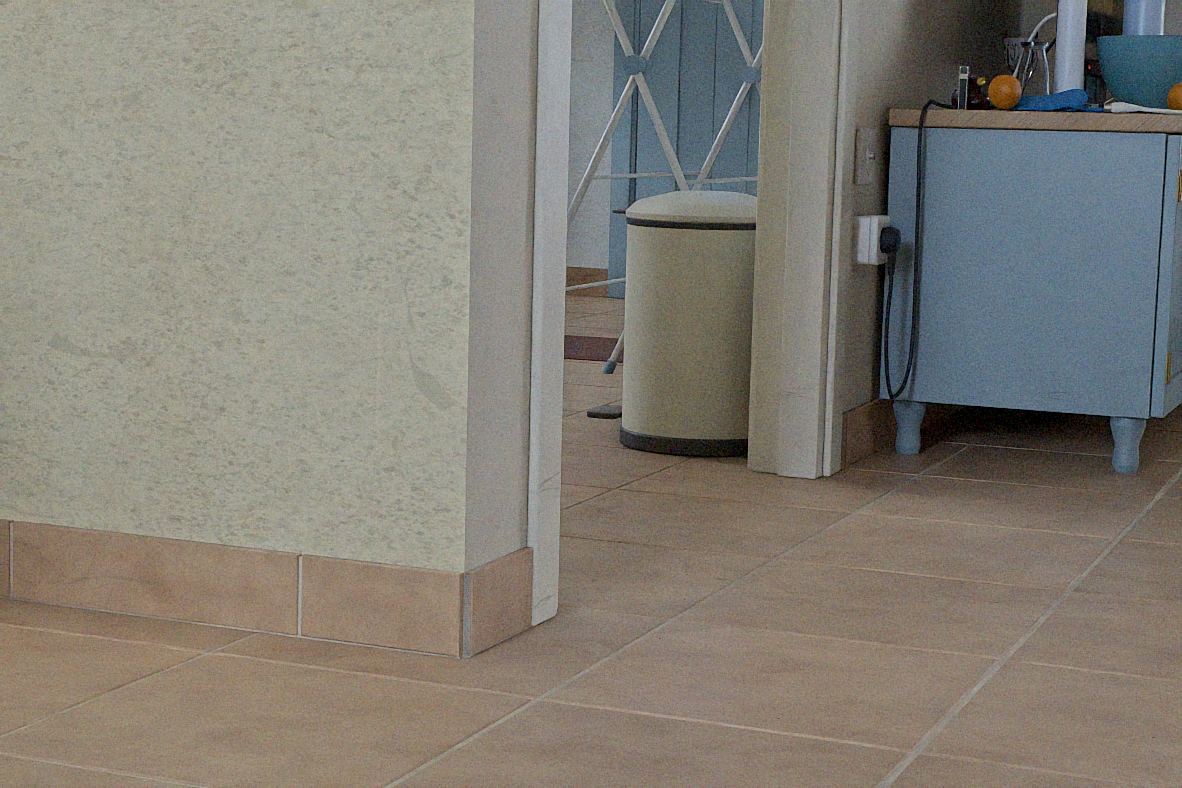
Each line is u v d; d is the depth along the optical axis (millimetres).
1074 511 2806
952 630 2131
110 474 2107
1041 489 2968
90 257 2088
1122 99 3393
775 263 3008
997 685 1928
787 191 2989
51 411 2126
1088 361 3104
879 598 2265
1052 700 1883
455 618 1965
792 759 1689
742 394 3173
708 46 5704
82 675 1883
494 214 1969
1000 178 3124
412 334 1960
